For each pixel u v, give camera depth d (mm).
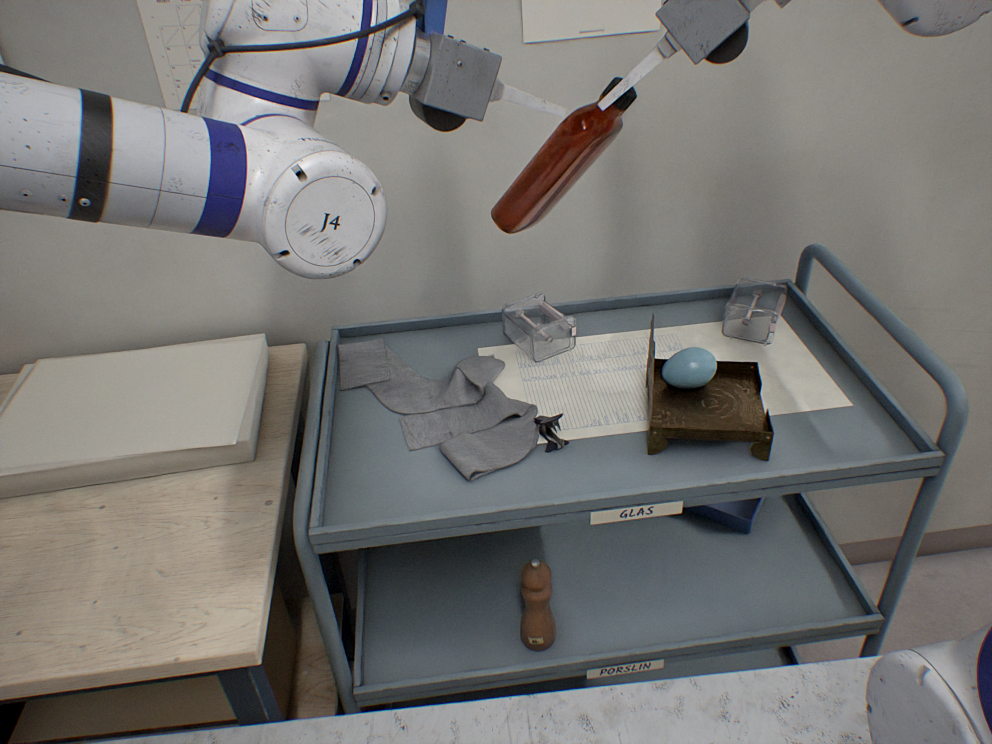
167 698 1273
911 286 1514
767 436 1012
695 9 717
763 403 1136
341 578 1686
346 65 671
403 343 1311
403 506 998
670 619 1237
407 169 1252
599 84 1213
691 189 1336
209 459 1124
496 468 1041
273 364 1346
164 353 1307
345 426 1136
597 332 1312
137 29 1088
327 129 1200
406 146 1230
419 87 727
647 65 764
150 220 540
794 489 1002
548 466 1047
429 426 1124
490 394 1146
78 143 487
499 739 833
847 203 1390
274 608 1433
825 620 1222
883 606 1202
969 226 1451
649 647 1174
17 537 1037
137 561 993
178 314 1347
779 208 1379
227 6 613
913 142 1338
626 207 1340
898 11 585
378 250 1326
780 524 1389
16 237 1234
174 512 1062
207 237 1274
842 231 1422
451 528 965
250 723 1007
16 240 1237
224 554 996
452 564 1348
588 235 1361
